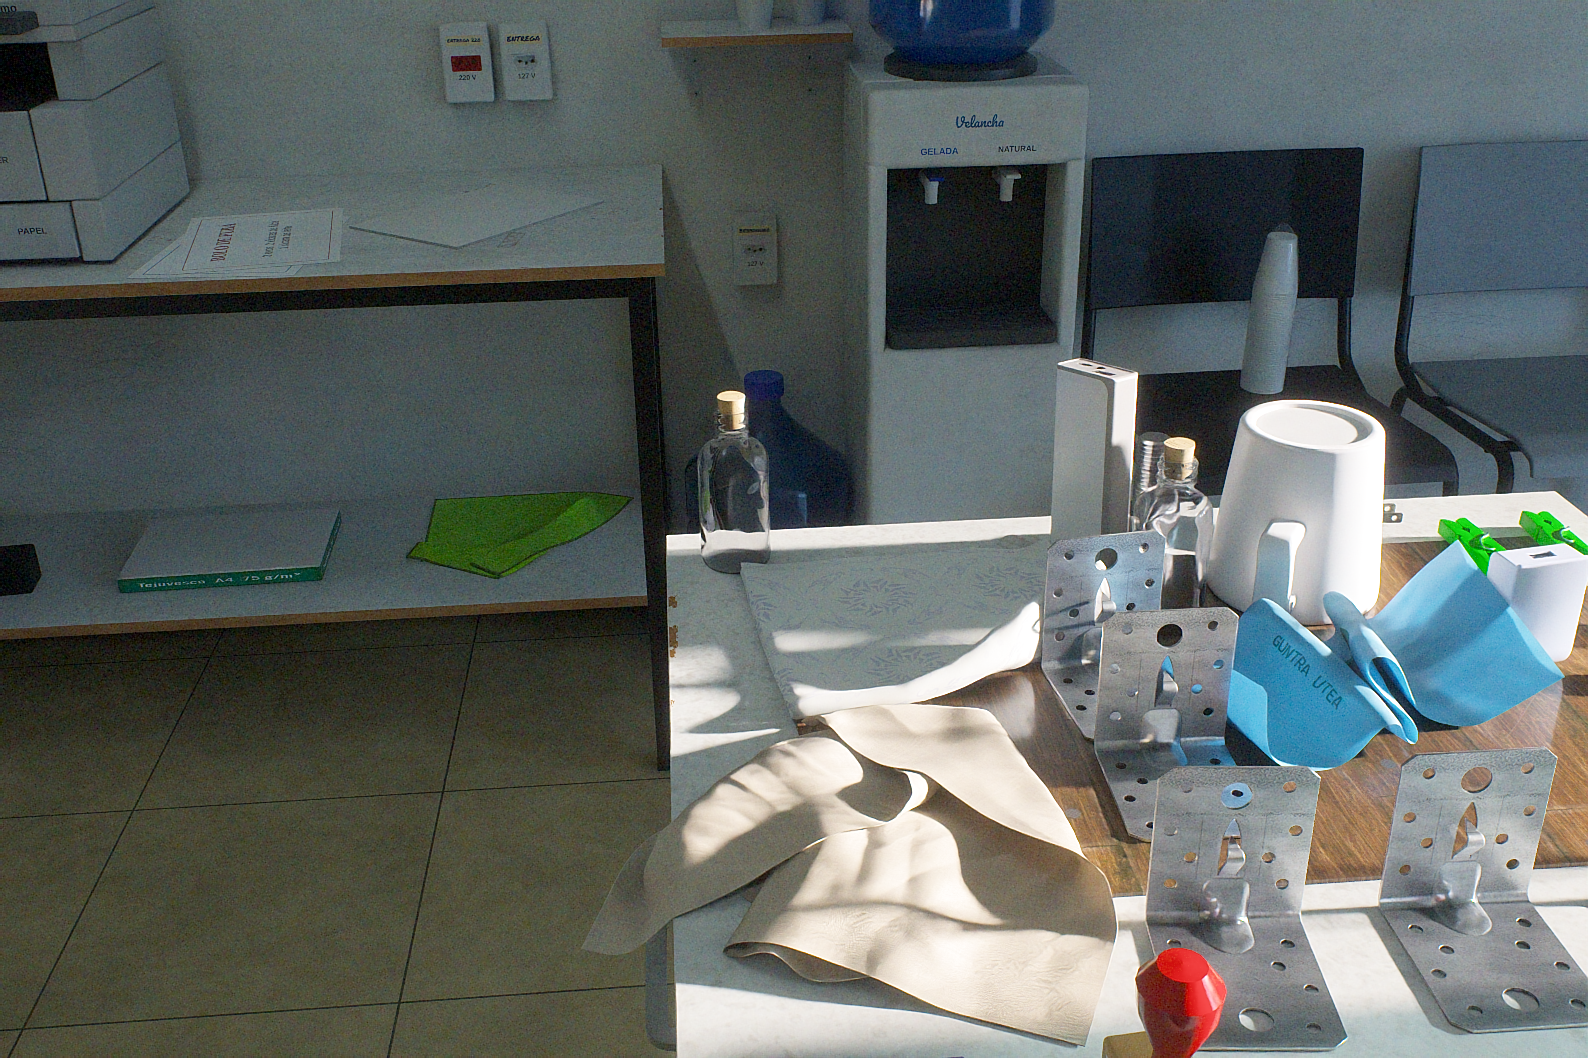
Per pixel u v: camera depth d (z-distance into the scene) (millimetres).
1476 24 2547
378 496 2734
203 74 2413
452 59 2402
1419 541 913
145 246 2116
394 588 2375
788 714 753
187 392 2626
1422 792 596
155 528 2517
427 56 2430
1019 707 752
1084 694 758
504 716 2530
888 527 940
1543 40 2567
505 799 2323
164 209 2247
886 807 655
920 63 2221
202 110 2436
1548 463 2302
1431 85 2583
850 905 599
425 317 2606
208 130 2449
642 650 2716
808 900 602
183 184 2340
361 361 2628
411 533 2549
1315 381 2607
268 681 2640
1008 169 2259
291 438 2675
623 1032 1886
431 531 2550
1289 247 2456
